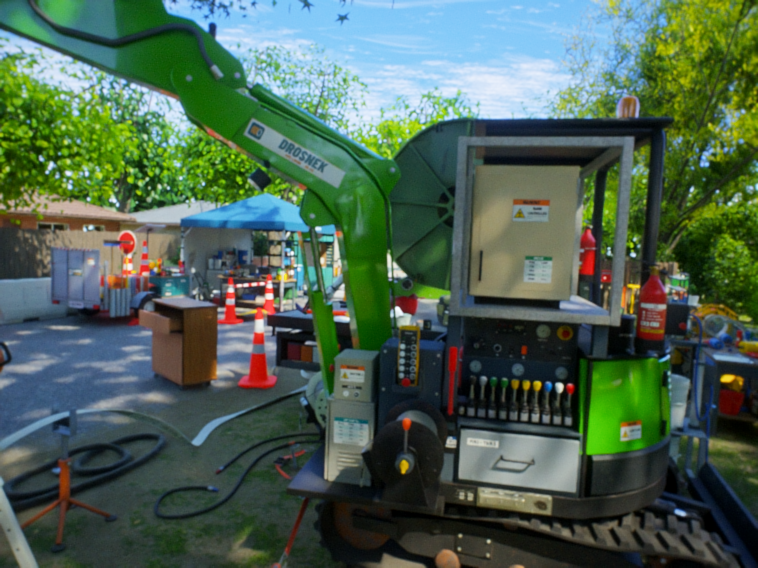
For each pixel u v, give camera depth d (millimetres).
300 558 2814
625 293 14927
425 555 2669
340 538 2851
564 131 2430
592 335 2328
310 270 17946
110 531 3002
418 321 4772
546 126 2451
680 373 7254
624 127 2383
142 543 2898
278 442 4389
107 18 2357
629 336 2477
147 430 4570
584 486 2352
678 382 4023
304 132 2668
